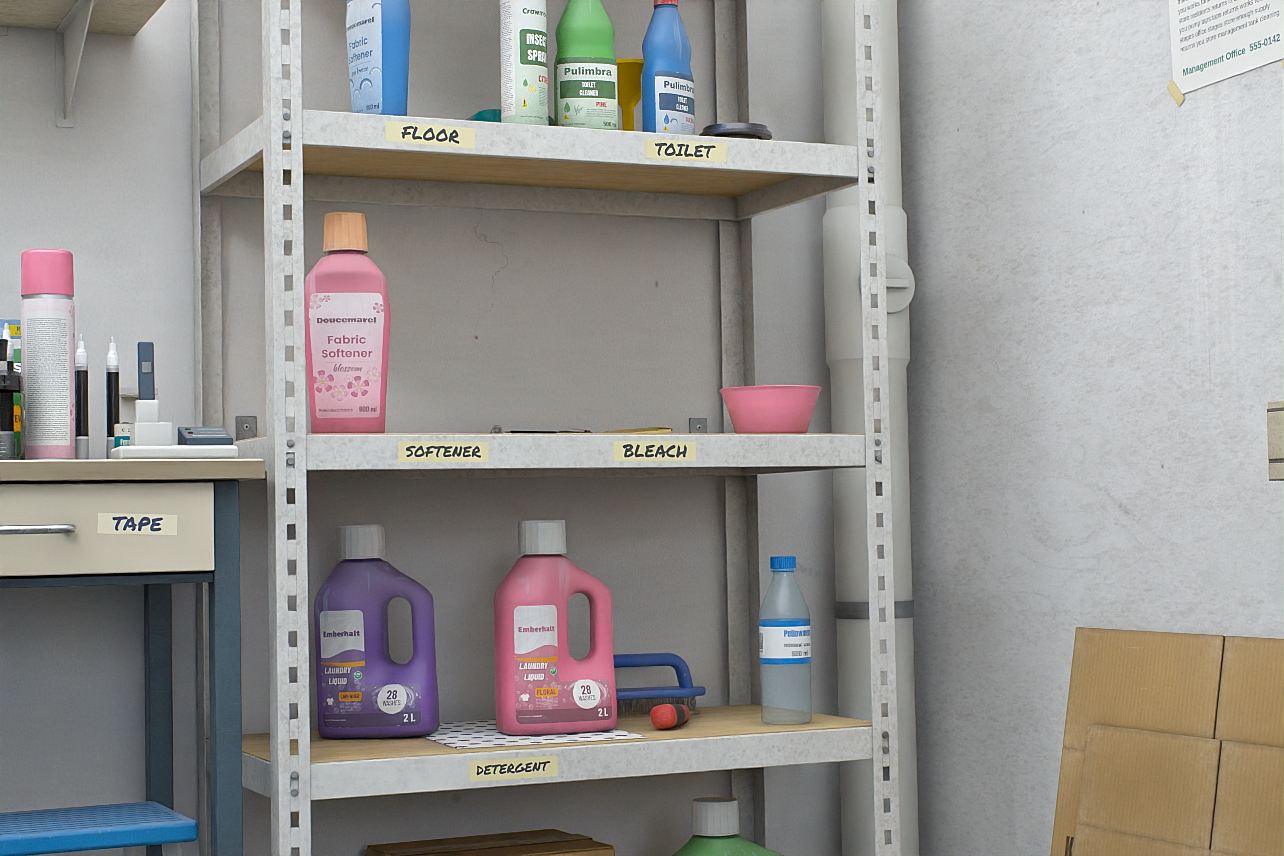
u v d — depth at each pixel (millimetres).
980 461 2961
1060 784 2713
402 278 2868
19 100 2669
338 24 2849
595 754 2505
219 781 2316
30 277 2315
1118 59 2678
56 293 2317
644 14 3041
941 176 3053
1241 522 2466
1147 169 2625
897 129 3046
